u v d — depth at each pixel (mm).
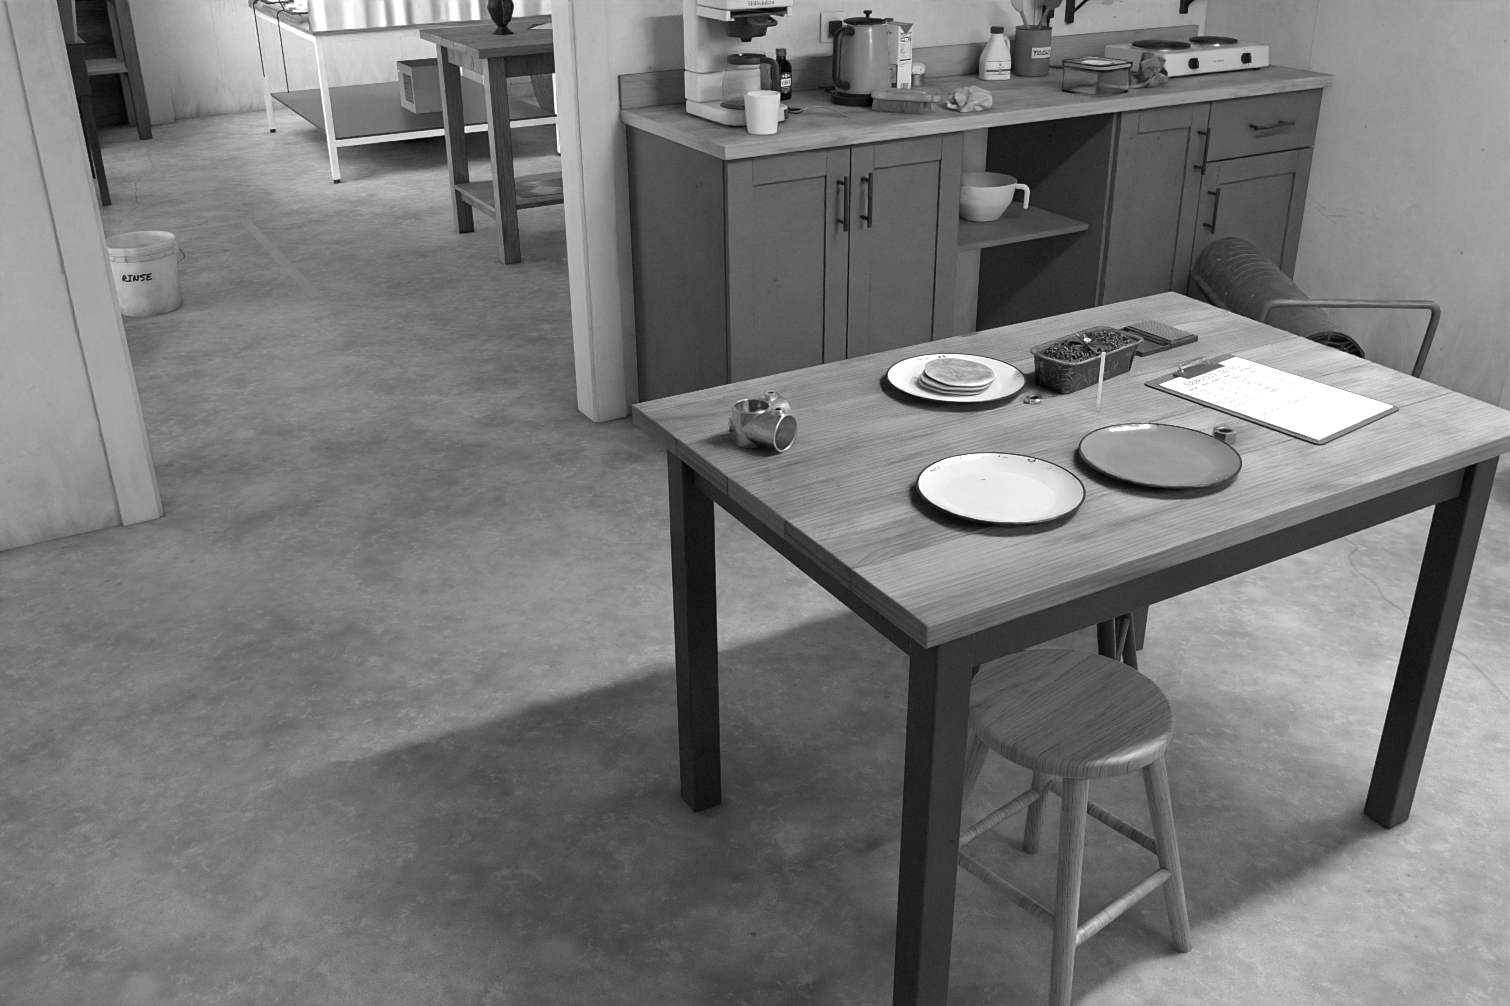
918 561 1668
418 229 6118
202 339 4782
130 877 2277
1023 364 2289
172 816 2422
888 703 2729
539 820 2410
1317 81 4194
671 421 2076
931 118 3559
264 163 7451
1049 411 2101
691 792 2412
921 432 2030
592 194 3770
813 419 2079
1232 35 4583
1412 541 3334
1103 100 3798
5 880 2269
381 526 3454
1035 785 2206
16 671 2853
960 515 1741
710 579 2240
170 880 2271
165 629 3005
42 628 3011
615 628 2998
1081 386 2179
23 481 3312
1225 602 3076
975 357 2276
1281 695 2740
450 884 2262
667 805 2446
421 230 6101
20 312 3168
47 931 2161
